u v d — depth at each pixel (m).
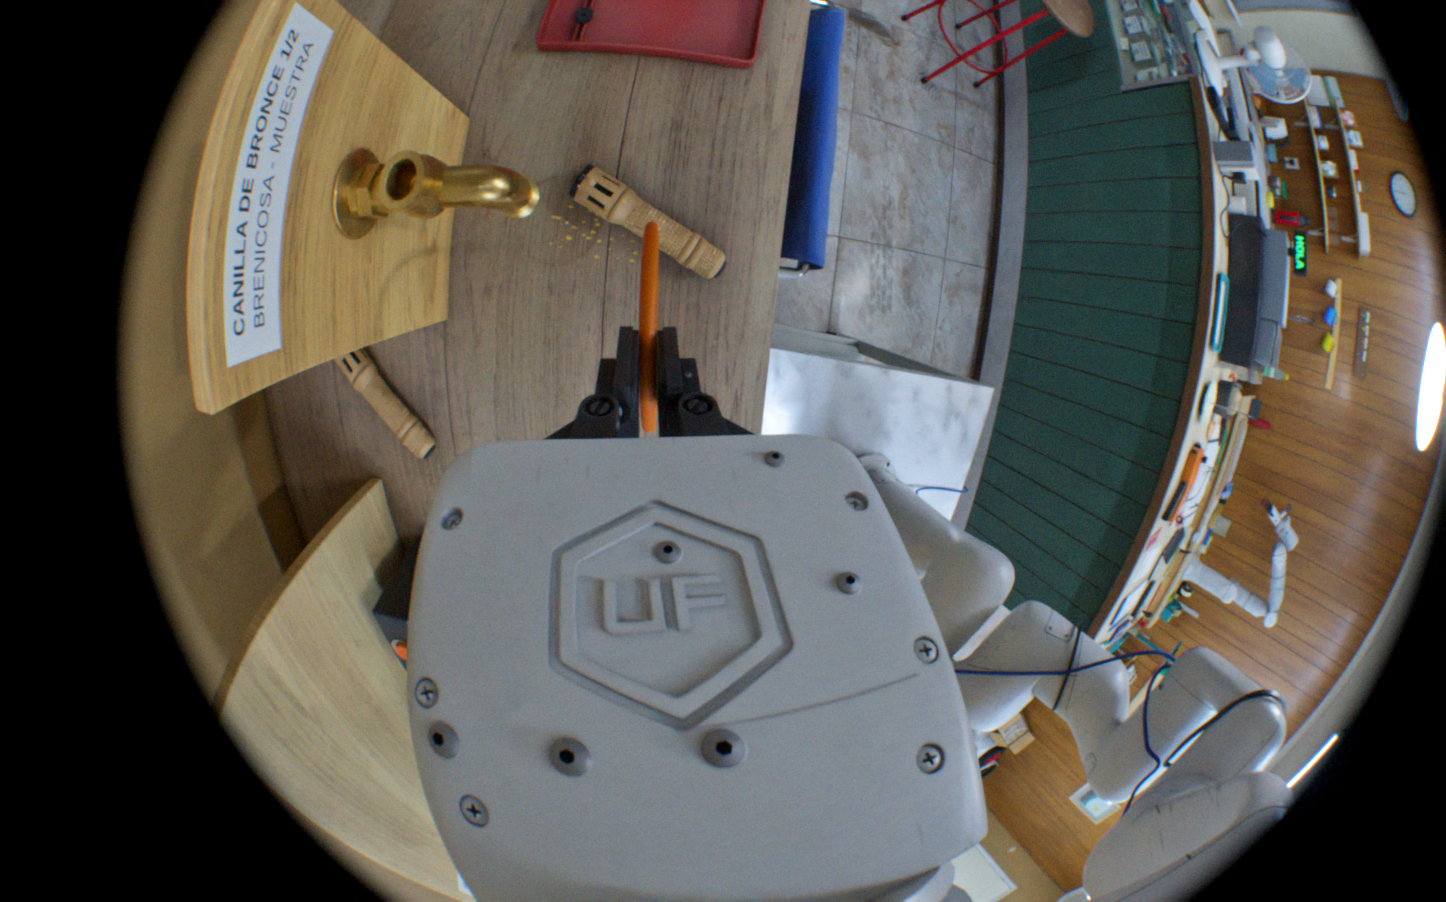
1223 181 0.589
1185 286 0.725
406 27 0.191
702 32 0.298
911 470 0.688
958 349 1.530
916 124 1.279
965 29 1.250
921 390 0.657
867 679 0.052
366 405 0.267
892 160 1.281
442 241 0.257
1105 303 0.981
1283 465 1.182
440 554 0.052
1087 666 0.249
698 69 0.310
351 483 0.267
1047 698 0.270
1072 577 0.987
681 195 0.334
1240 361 0.642
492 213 0.283
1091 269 1.023
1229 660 1.108
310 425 0.238
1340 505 0.654
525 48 0.252
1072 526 1.030
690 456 0.086
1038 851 1.543
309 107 0.069
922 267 1.402
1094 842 1.094
